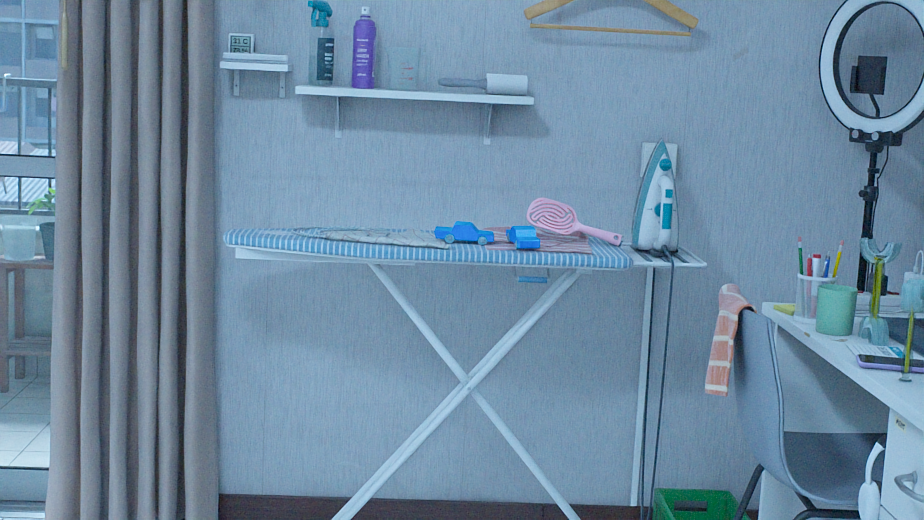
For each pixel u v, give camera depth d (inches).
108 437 130.25
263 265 131.20
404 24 128.11
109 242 127.28
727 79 130.55
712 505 135.67
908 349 86.46
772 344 95.39
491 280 132.61
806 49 130.47
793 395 114.34
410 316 122.27
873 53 130.87
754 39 130.05
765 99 131.06
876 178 132.91
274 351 132.66
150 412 124.67
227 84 128.18
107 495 131.14
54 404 125.22
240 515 134.61
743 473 137.23
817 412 114.70
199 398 125.55
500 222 131.71
